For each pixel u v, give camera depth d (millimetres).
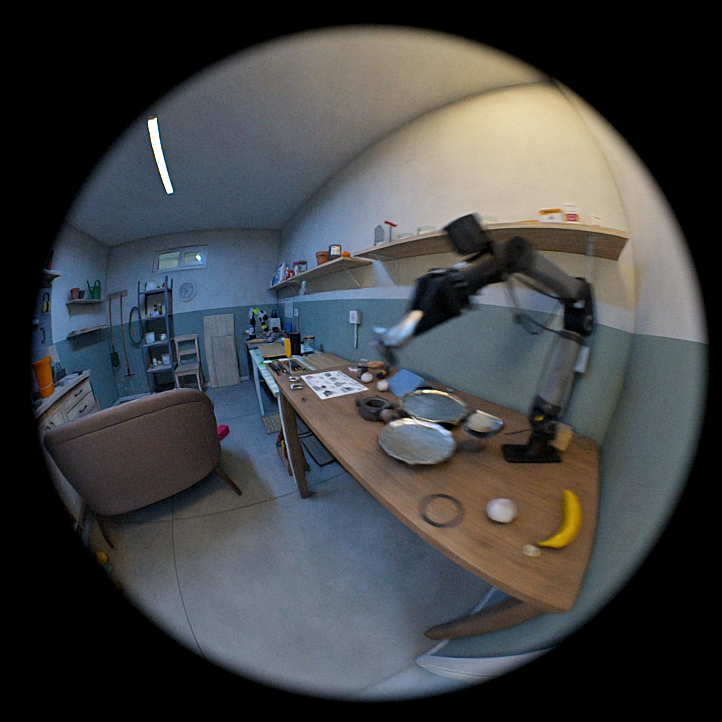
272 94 356
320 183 1631
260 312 2202
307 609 448
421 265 979
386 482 400
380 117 699
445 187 744
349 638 313
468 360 863
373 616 443
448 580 609
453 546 236
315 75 278
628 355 306
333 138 927
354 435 570
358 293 1436
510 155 434
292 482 1318
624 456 192
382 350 328
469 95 348
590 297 275
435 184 780
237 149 794
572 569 97
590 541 124
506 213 573
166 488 646
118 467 388
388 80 349
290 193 1765
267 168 1189
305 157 1140
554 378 371
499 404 761
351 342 1592
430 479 403
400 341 335
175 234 1843
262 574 586
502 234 496
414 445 500
